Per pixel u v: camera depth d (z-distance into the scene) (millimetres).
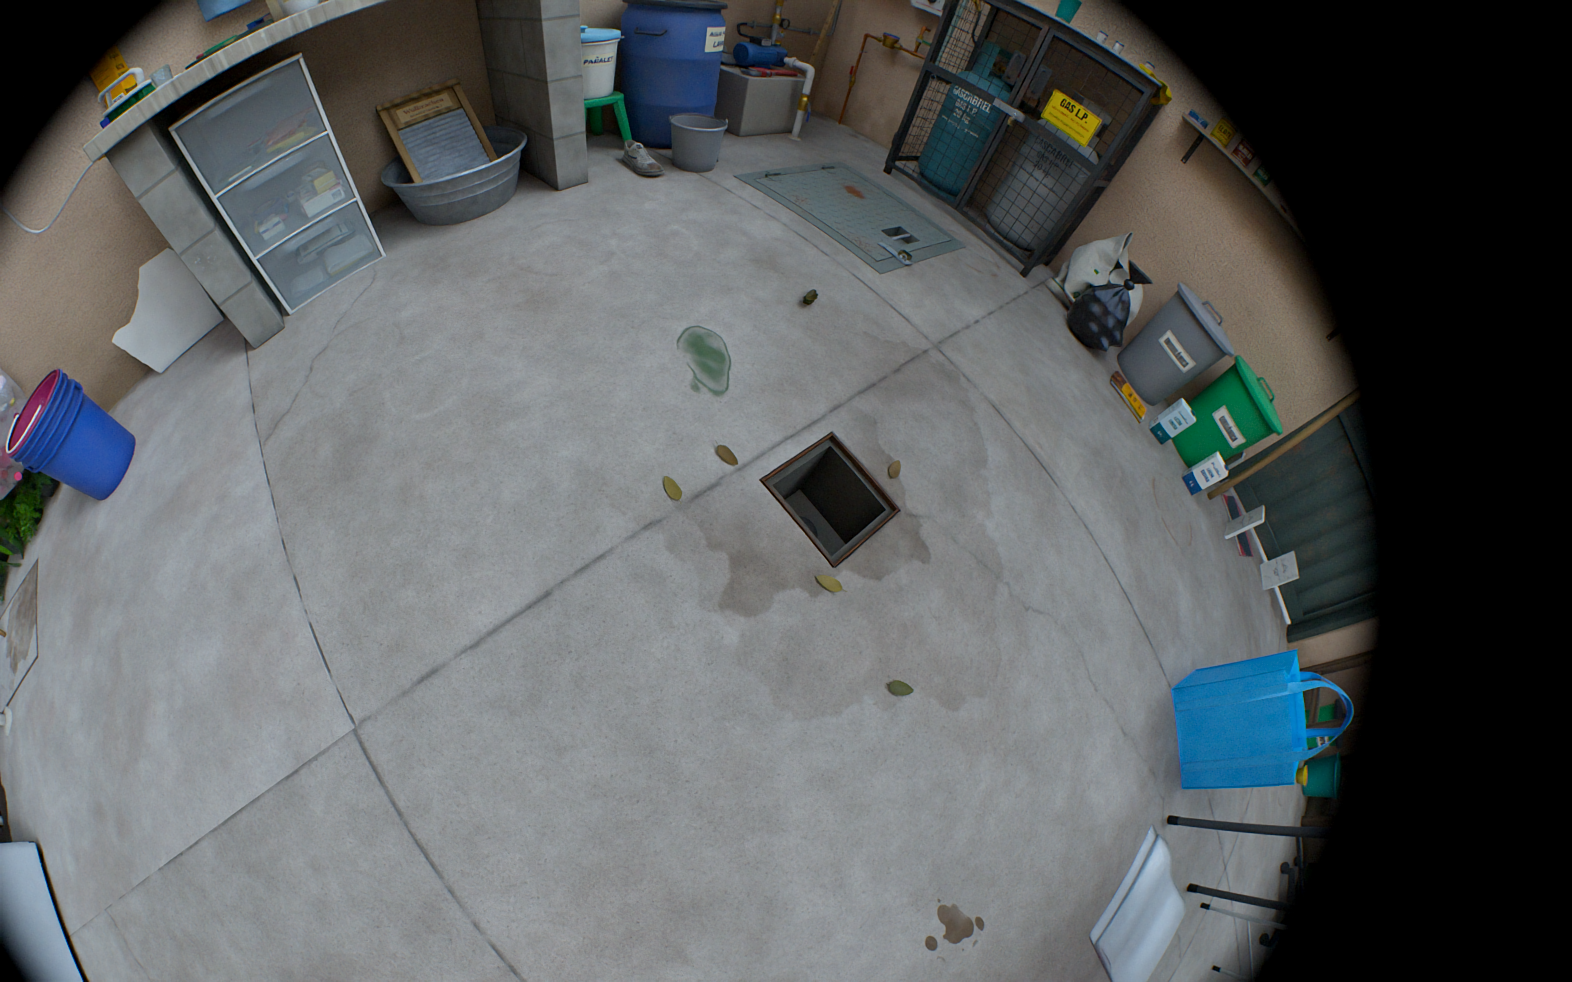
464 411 891
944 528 842
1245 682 477
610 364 937
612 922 604
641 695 727
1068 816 641
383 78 783
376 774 663
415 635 744
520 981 558
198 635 714
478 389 911
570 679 732
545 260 1062
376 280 1051
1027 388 1009
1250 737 435
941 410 946
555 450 864
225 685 687
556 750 695
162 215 485
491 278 1037
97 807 541
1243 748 450
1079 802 649
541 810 662
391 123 906
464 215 1114
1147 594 814
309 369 940
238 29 359
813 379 947
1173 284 826
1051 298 1220
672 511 830
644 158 1214
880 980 556
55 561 739
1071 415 995
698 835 657
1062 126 668
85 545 763
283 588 758
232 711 672
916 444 906
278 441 869
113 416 921
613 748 699
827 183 1311
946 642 765
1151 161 587
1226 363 762
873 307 1054
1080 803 648
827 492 1012
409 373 927
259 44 318
